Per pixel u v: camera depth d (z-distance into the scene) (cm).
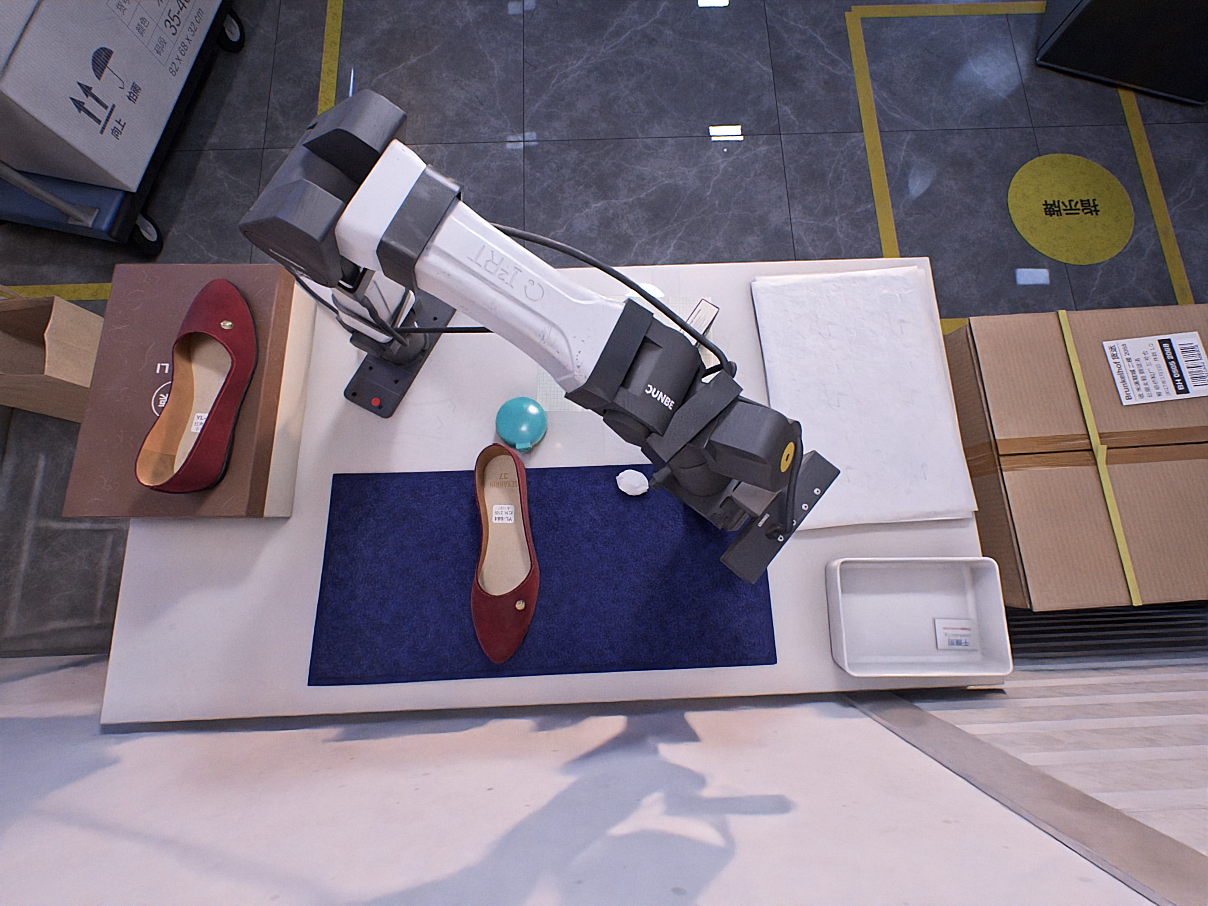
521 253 32.9
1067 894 29.2
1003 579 78.2
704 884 31.3
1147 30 153.1
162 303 63.8
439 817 40.5
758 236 159.3
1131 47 158.2
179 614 65.4
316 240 28.1
